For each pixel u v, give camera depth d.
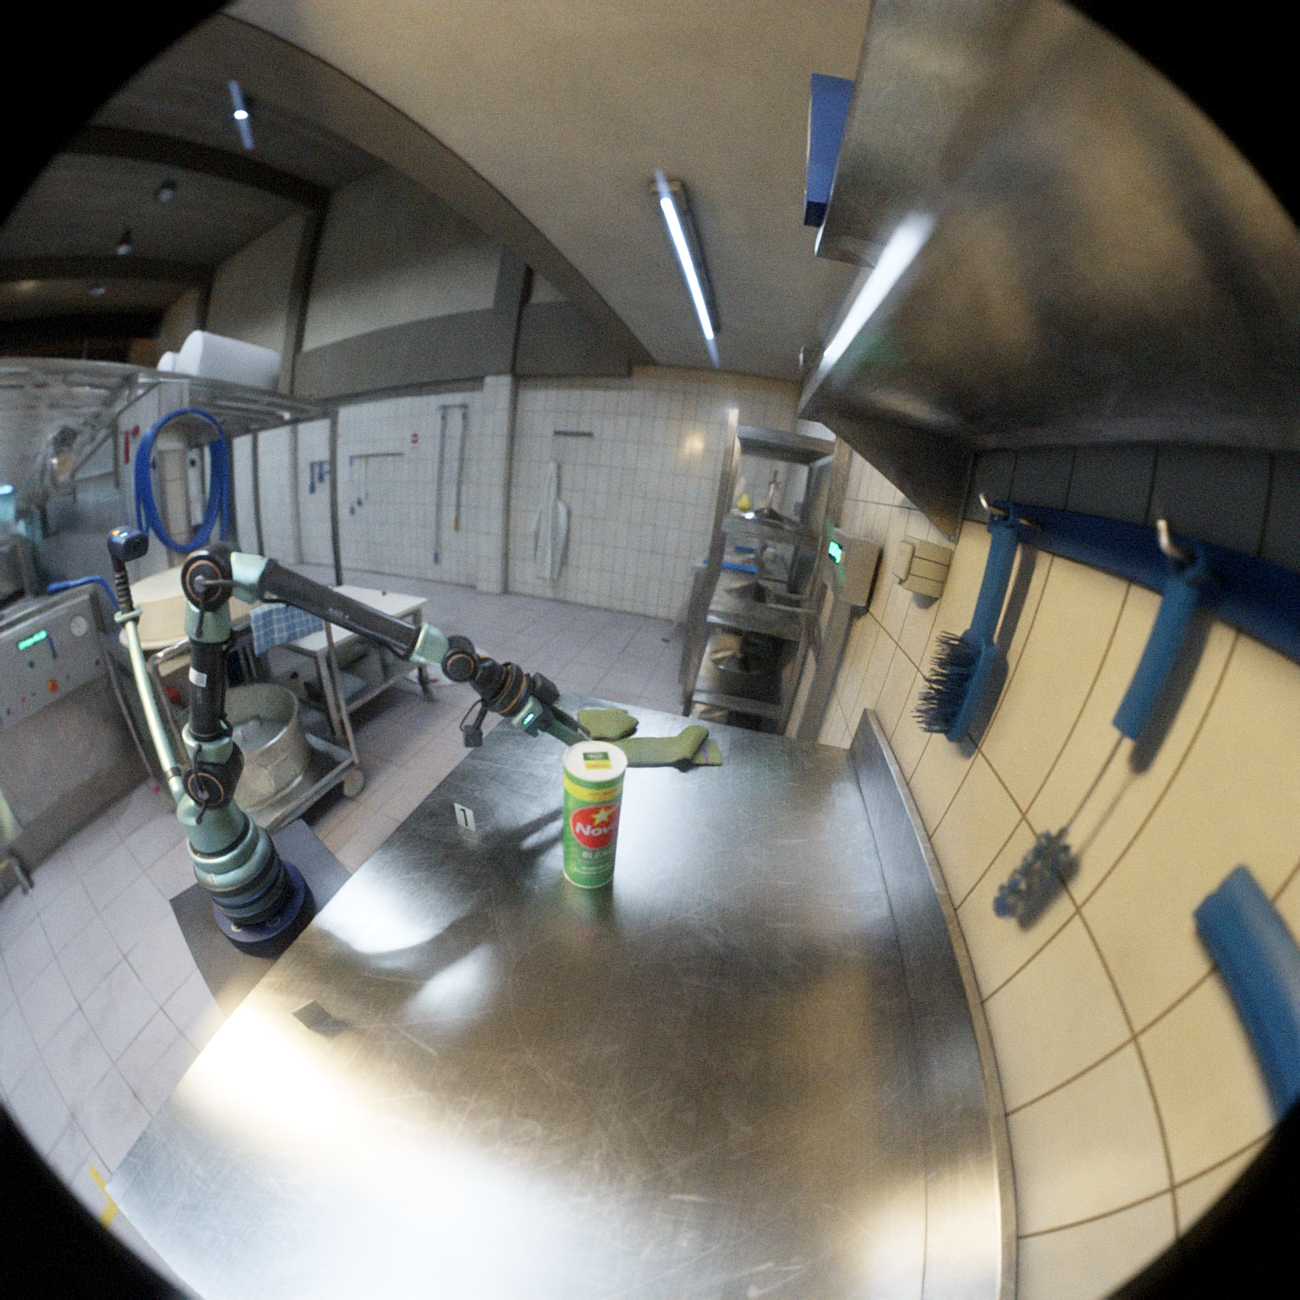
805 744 0.848
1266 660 0.086
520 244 1.294
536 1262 0.118
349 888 0.417
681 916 0.470
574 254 1.420
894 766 0.625
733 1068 0.303
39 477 0.693
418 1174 0.167
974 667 0.389
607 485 3.889
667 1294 0.099
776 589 2.098
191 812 0.346
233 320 3.751
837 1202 0.167
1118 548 0.222
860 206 0.354
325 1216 0.097
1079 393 0.210
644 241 1.282
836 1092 0.271
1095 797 0.228
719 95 0.455
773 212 0.952
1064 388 0.217
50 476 0.615
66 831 0.753
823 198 0.371
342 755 1.587
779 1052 0.317
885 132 0.199
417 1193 0.151
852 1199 0.167
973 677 0.388
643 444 3.674
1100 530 0.244
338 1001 0.291
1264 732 0.083
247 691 1.515
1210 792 0.118
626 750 0.759
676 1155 0.223
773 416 3.339
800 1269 0.111
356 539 4.726
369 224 3.024
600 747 0.474
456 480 4.167
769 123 0.529
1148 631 0.196
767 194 0.855
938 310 0.197
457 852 0.509
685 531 3.907
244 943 0.392
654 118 0.564
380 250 3.179
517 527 4.234
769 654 2.223
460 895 0.451
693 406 3.450
